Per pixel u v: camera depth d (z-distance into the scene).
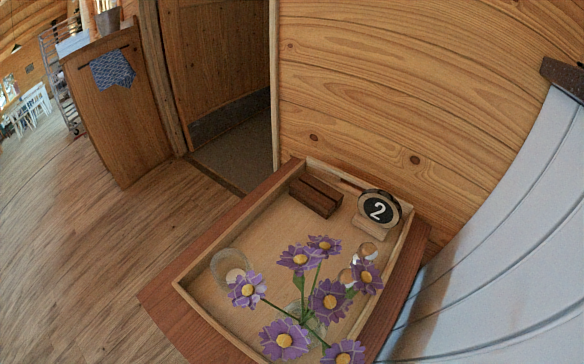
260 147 1.408
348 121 0.472
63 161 1.346
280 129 0.619
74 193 1.077
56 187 1.107
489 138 0.288
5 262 0.525
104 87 0.708
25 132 2.228
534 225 0.155
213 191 1.138
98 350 0.486
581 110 0.077
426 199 0.458
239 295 0.151
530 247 0.149
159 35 0.796
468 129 0.309
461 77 0.266
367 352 0.291
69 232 0.859
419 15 0.242
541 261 0.118
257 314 0.334
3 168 1.337
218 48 1.111
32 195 1.020
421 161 0.415
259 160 1.318
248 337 0.304
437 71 0.289
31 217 0.866
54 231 0.838
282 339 0.120
